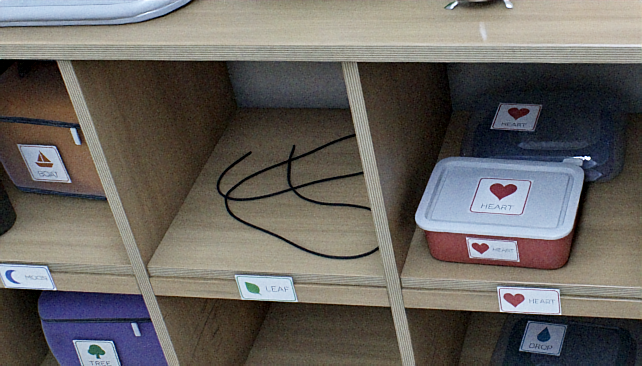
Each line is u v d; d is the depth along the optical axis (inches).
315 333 72.50
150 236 58.84
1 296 68.55
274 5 50.91
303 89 67.89
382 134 52.69
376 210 53.42
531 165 57.66
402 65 55.95
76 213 62.53
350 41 47.76
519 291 54.82
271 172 63.77
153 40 49.47
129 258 58.08
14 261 59.89
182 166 62.30
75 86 52.14
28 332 71.30
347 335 72.08
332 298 57.29
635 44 45.44
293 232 59.41
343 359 70.47
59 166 61.80
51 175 62.40
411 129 57.76
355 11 49.75
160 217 59.88
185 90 62.56
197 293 58.73
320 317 73.61
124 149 56.13
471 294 55.52
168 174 60.71
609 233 56.92
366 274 56.28
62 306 67.78
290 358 70.98
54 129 60.70
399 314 57.15
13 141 61.88
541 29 47.02
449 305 56.20
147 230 58.52
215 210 61.53
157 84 59.39
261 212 61.00
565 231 53.40
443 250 55.74
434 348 63.11
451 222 55.08
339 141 65.50
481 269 55.75
